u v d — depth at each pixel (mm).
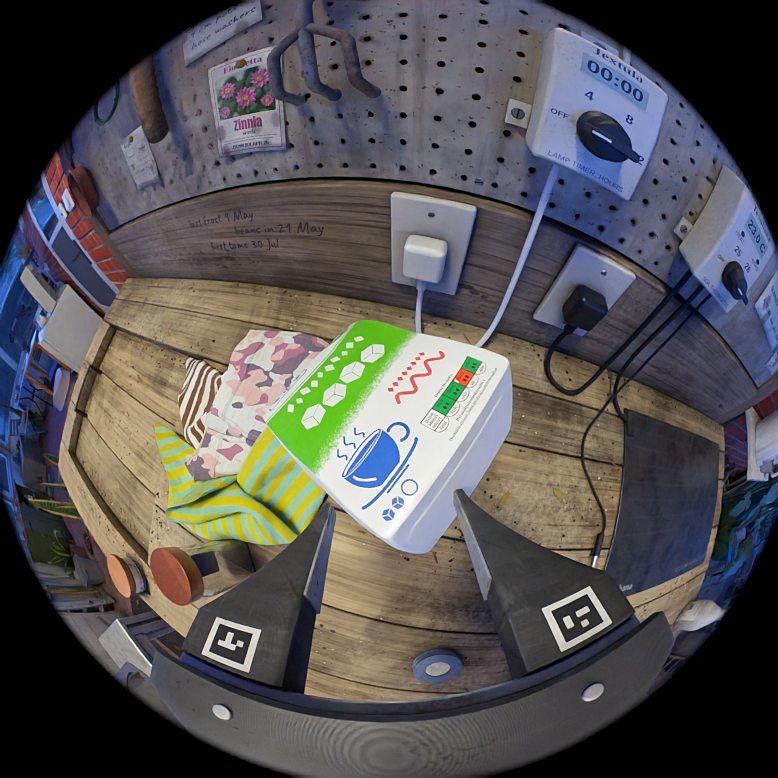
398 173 175
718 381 178
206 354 309
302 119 131
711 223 53
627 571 181
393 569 217
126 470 267
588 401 278
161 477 242
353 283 312
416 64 78
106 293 705
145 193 189
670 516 198
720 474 199
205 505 202
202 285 361
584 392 283
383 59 76
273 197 206
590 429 265
